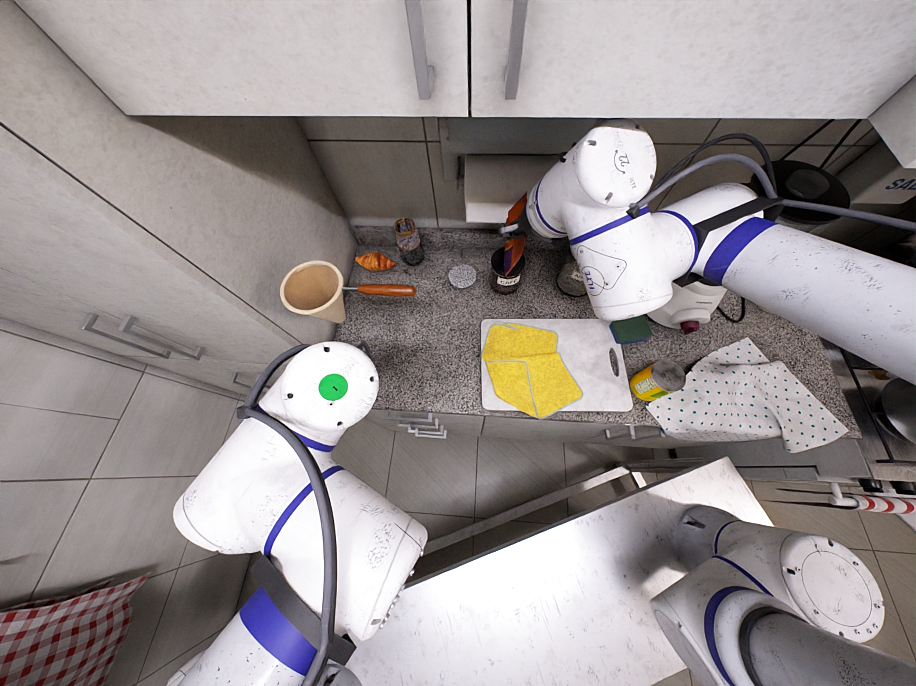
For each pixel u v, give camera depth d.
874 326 0.277
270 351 0.720
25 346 0.675
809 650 0.374
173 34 0.272
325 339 0.815
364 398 0.334
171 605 1.039
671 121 0.605
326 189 0.782
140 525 0.928
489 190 0.648
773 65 0.264
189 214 0.424
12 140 0.264
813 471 0.855
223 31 0.268
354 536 0.270
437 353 0.828
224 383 1.101
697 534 0.751
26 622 0.656
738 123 0.600
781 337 0.812
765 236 0.343
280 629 0.230
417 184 0.781
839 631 0.504
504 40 0.261
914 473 0.723
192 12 0.258
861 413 0.781
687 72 0.272
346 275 0.921
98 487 0.820
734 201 0.390
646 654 0.712
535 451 1.544
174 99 0.323
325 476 0.306
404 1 0.243
